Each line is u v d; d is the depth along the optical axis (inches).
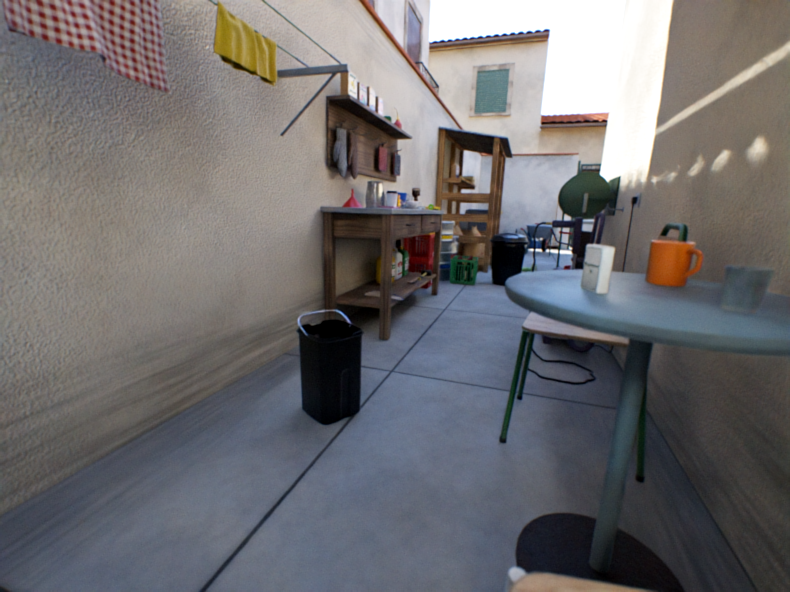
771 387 36.67
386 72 131.18
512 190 390.30
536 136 470.68
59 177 43.29
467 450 55.15
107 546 38.03
